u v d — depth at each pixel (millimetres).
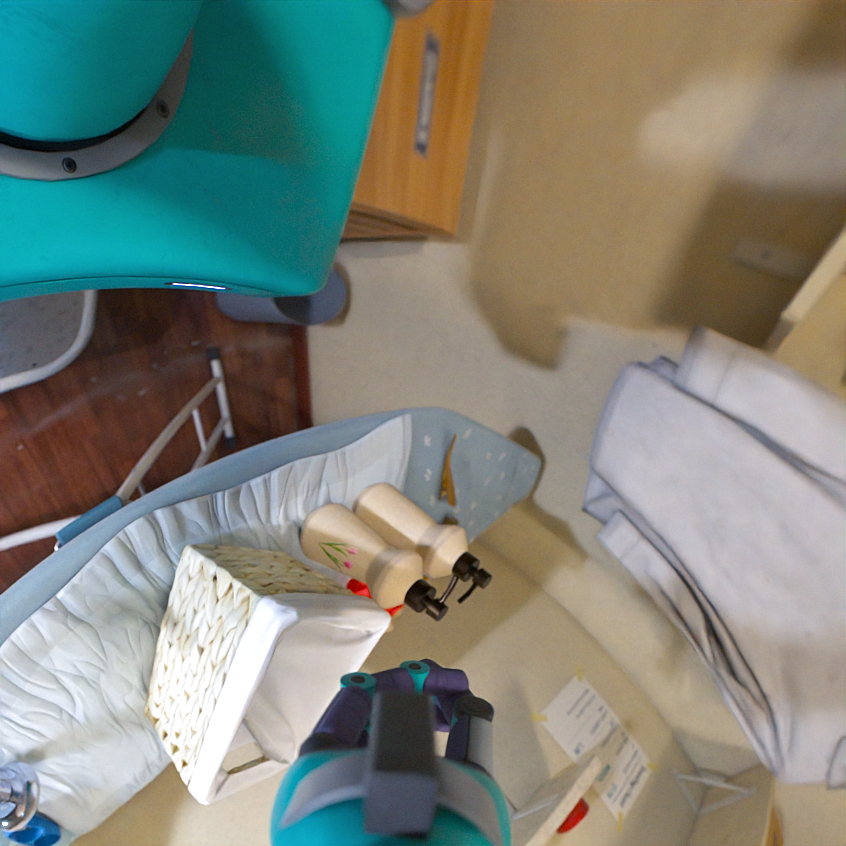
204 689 317
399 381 557
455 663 702
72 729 363
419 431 291
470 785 84
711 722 482
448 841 78
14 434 464
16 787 300
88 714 364
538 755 633
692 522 221
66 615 256
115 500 250
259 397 764
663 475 208
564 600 718
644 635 563
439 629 729
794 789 254
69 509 764
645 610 522
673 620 368
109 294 224
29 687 281
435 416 278
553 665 688
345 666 368
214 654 291
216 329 469
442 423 290
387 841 78
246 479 256
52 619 249
